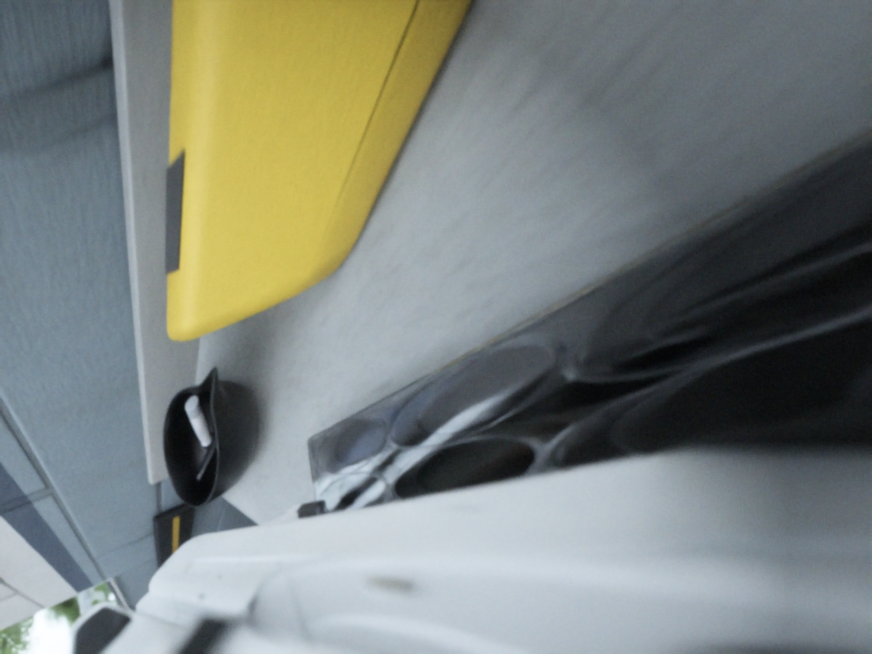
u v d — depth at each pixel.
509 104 0.119
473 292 0.128
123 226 0.212
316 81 0.116
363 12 0.112
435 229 0.132
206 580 0.089
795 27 0.096
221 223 0.131
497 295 0.124
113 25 0.171
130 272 0.222
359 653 0.052
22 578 0.483
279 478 0.239
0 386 0.243
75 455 0.324
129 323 0.249
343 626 0.051
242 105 0.116
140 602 0.129
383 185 0.142
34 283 0.210
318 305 0.170
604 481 0.055
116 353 0.261
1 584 0.470
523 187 0.118
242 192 0.127
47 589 0.553
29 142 0.183
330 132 0.122
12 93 0.175
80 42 0.175
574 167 0.112
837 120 0.095
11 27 0.167
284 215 0.132
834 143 0.095
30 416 0.270
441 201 0.131
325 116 0.120
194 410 0.222
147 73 0.176
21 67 0.172
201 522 0.614
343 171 0.128
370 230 0.147
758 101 0.099
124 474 0.384
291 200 0.130
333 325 0.166
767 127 0.098
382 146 0.128
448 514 0.062
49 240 0.202
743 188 0.100
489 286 0.125
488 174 0.123
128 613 0.068
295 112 0.118
